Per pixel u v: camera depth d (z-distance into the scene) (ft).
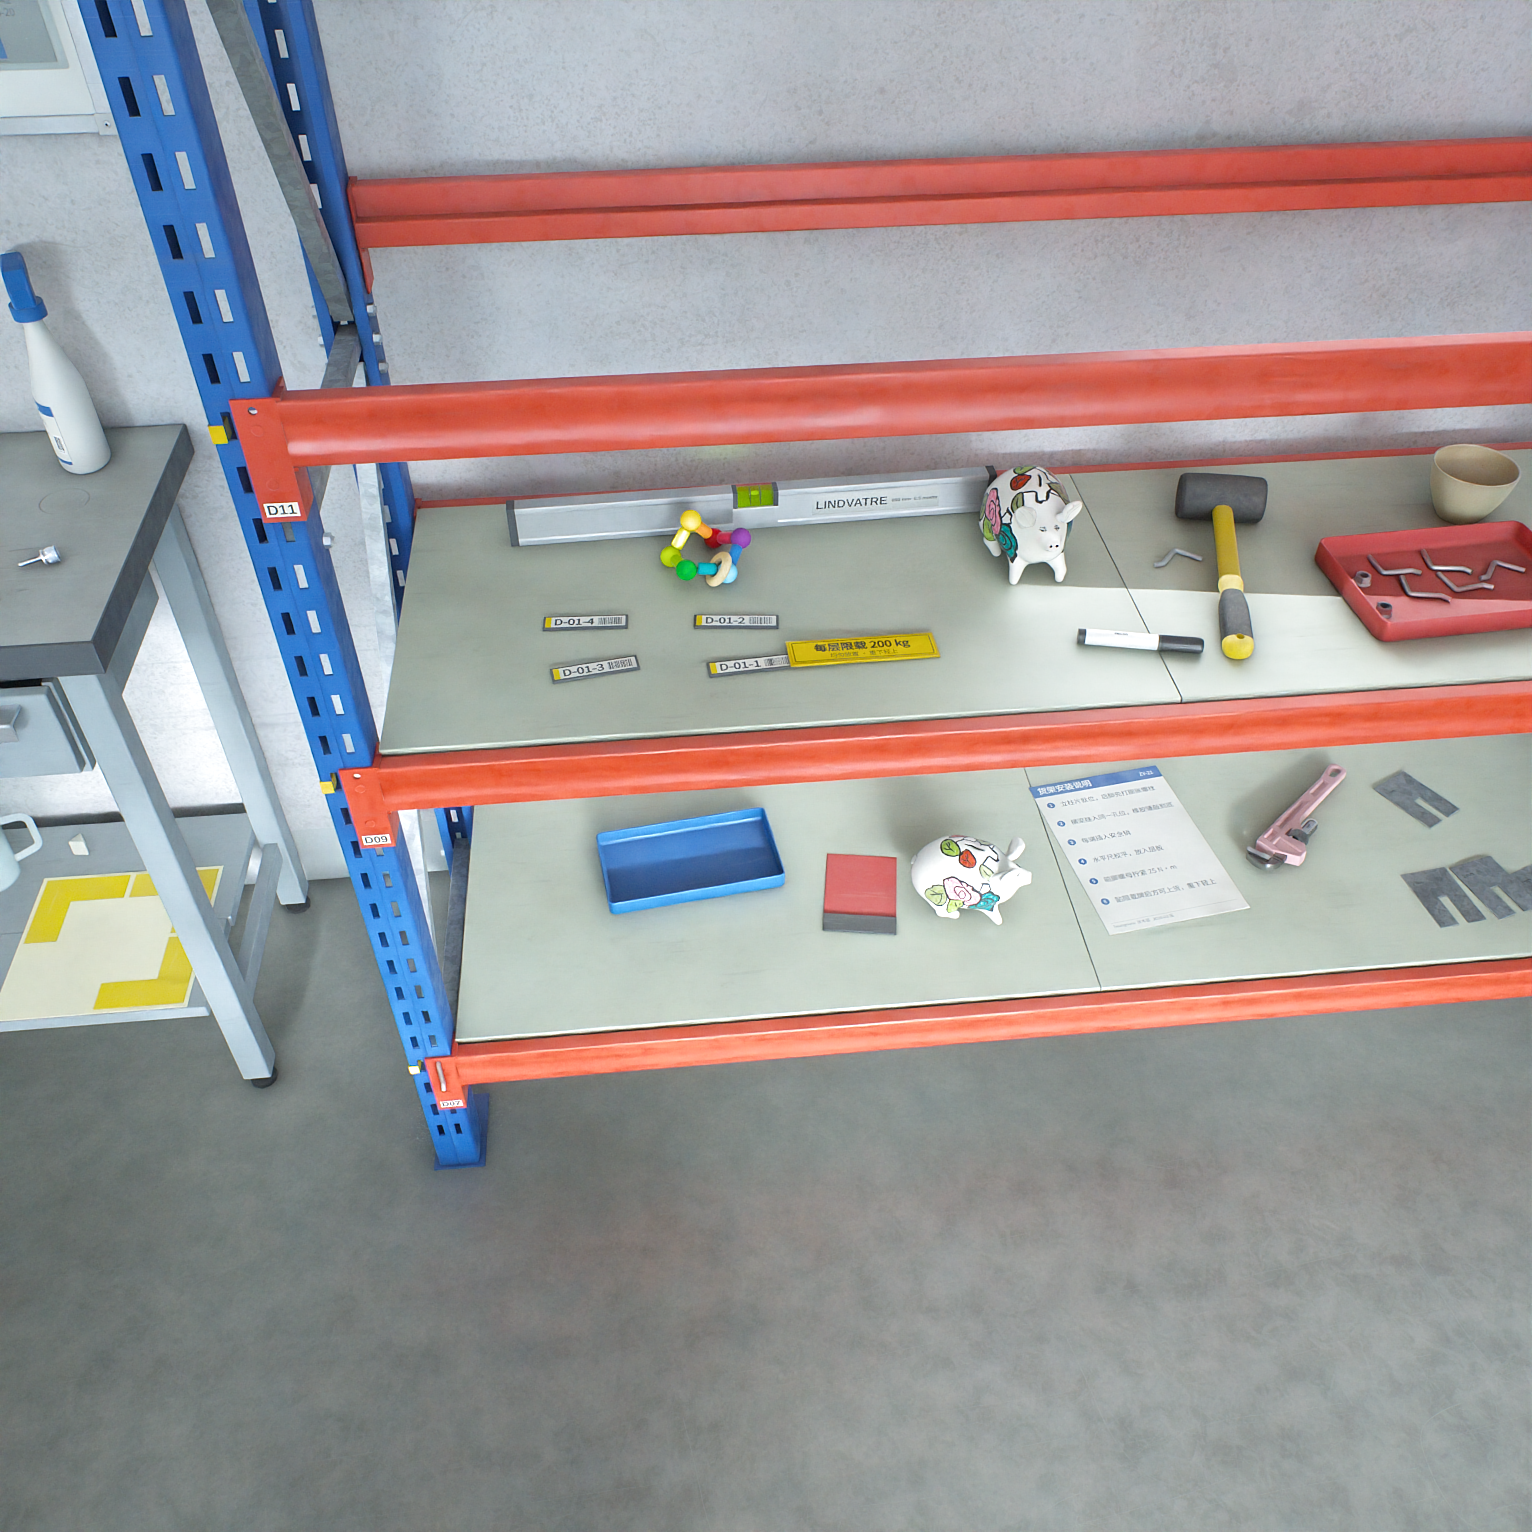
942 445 5.958
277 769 6.873
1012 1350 5.545
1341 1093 6.433
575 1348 5.555
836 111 4.958
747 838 6.458
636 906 6.114
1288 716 4.696
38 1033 6.703
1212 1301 5.693
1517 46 5.033
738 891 6.200
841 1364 5.505
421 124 4.852
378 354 5.064
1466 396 3.880
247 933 6.447
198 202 3.197
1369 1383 5.444
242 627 6.259
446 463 5.784
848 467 5.988
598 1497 5.141
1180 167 4.945
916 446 5.949
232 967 5.961
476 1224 5.955
